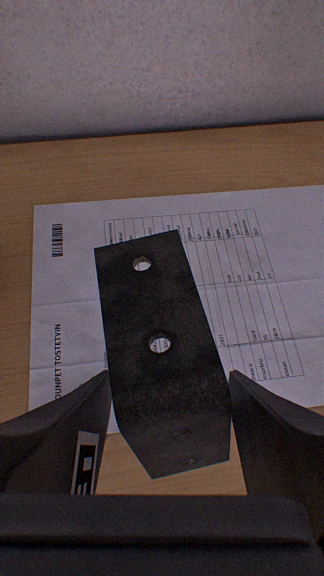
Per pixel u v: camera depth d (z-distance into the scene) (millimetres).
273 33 354
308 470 73
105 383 139
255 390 117
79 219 354
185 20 332
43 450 78
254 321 314
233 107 418
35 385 282
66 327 304
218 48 358
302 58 381
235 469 263
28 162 385
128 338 146
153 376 135
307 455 73
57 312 310
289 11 339
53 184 373
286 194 379
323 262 344
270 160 402
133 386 134
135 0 312
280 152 408
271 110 430
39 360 291
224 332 308
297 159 404
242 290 327
